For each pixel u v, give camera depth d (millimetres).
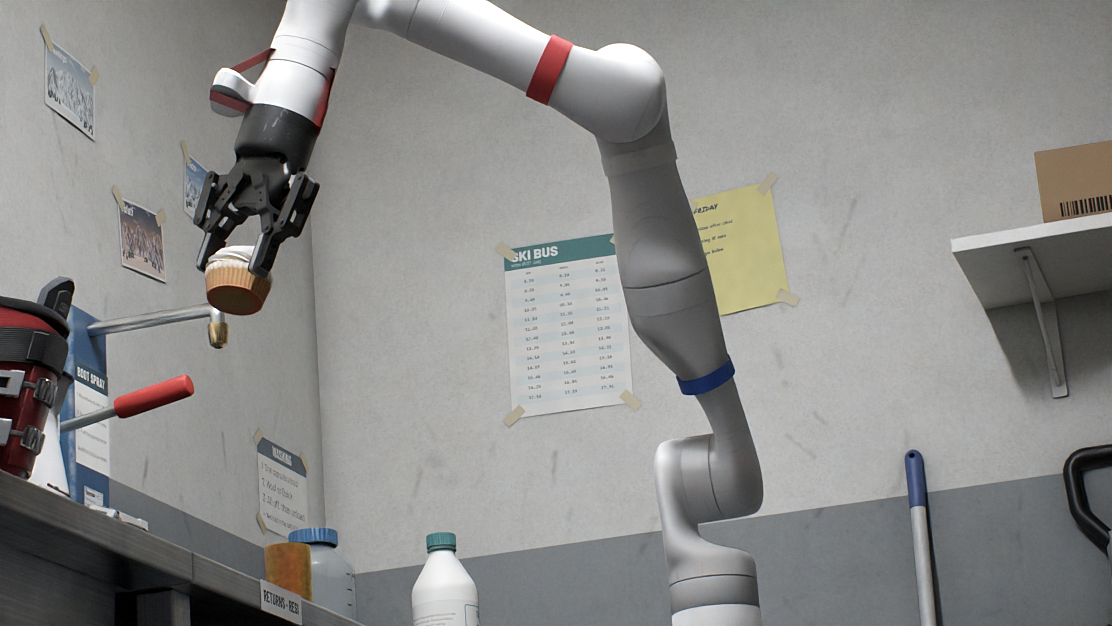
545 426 4326
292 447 4308
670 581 2704
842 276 4244
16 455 2621
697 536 2718
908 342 4179
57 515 2124
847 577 4102
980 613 4023
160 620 2369
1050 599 3997
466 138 4519
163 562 2303
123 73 3904
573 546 4252
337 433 4436
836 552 4118
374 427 4419
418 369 4424
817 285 4252
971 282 4010
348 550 4370
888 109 4301
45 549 2191
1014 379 4110
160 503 3780
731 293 4290
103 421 3265
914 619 4051
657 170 2681
